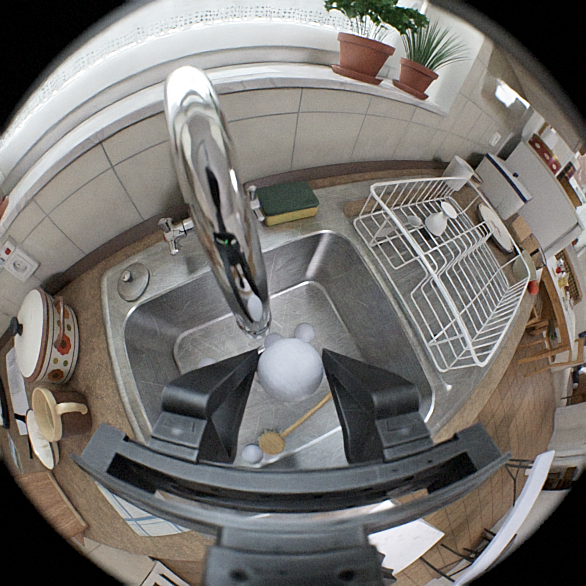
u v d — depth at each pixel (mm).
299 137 312
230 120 229
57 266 224
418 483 51
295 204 325
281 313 469
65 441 141
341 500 51
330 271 444
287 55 250
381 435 56
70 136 126
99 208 220
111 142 151
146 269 283
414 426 57
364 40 145
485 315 328
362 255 342
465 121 350
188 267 299
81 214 200
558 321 742
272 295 480
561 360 1083
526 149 388
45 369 135
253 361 127
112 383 218
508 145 525
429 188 468
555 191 334
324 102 253
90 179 170
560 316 717
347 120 304
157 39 93
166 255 302
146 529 110
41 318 142
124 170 202
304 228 348
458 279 365
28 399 131
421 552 162
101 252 276
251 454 316
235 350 427
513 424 1004
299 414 393
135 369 244
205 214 61
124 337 249
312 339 427
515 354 1290
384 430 58
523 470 719
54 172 107
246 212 68
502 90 181
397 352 334
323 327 468
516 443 910
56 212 156
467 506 686
